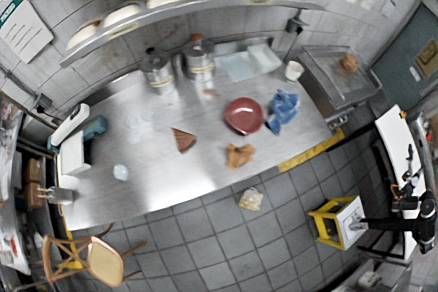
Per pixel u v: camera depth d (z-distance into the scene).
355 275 0.816
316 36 0.831
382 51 1.056
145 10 0.284
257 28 0.699
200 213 1.356
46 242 0.454
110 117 0.689
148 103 0.707
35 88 0.391
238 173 0.599
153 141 0.644
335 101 0.737
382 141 0.765
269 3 0.330
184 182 0.590
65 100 0.591
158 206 0.559
